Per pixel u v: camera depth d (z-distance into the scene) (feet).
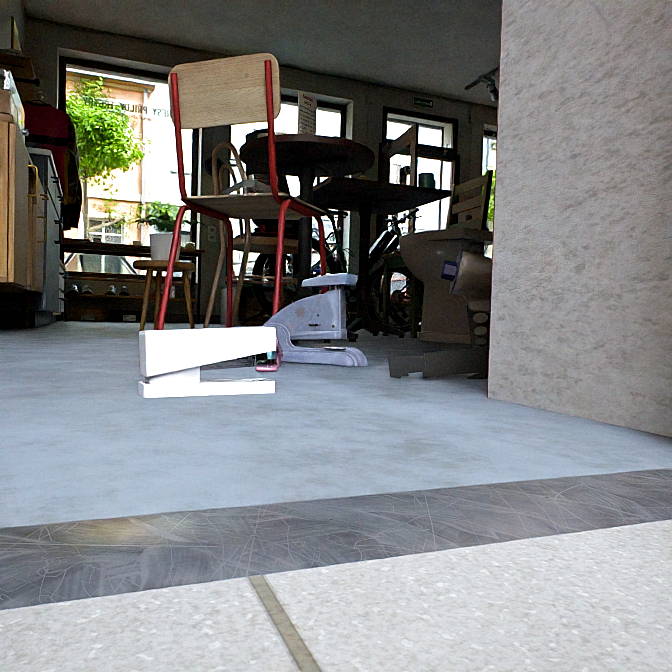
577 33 1.806
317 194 9.902
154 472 1.013
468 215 25.900
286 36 20.252
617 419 1.646
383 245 16.494
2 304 9.759
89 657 0.463
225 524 0.731
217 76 5.875
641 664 0.476
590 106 1.754
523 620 0.541
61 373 2.604
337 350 3.569
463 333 8.262
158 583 0.590
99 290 20.586
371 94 24.077
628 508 0.858
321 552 0.670
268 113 5.708
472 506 0.832
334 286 3.592
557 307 1.866
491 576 0.634
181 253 19.878
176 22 19.476
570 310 1.815
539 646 0.498
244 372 2.907
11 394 1.905
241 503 0.858
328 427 1.485
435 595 0.586
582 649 0.495
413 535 0.725
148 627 0.510
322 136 7.002
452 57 21.474
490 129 26.861
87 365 3.039
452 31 19.566
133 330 9.885
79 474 0.986
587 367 1.749
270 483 0.966
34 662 0.454
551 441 1.389
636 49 1.607
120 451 1.160
